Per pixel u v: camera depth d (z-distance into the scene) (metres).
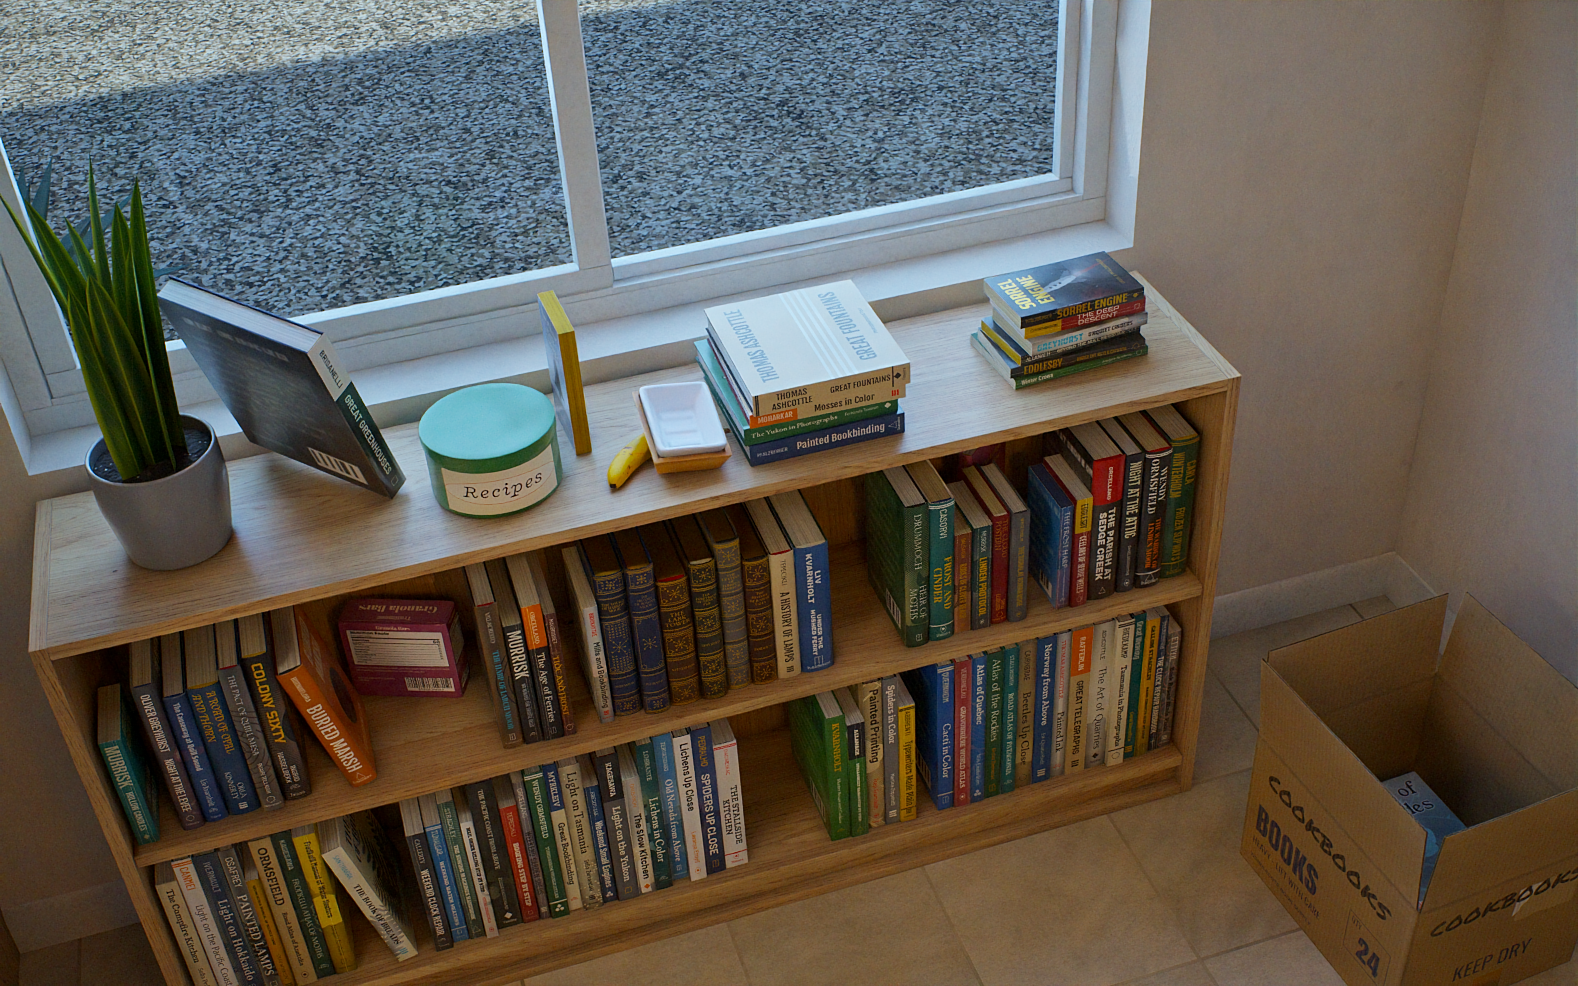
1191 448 2.356
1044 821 2.662
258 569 2.038
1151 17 2.285
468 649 2.438
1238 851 2.620
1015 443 2.585
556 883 2.440
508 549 2.061
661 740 2.359
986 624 2.418
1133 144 2.413
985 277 2.439
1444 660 2.523
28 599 2.262
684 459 2.108
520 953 2.492
